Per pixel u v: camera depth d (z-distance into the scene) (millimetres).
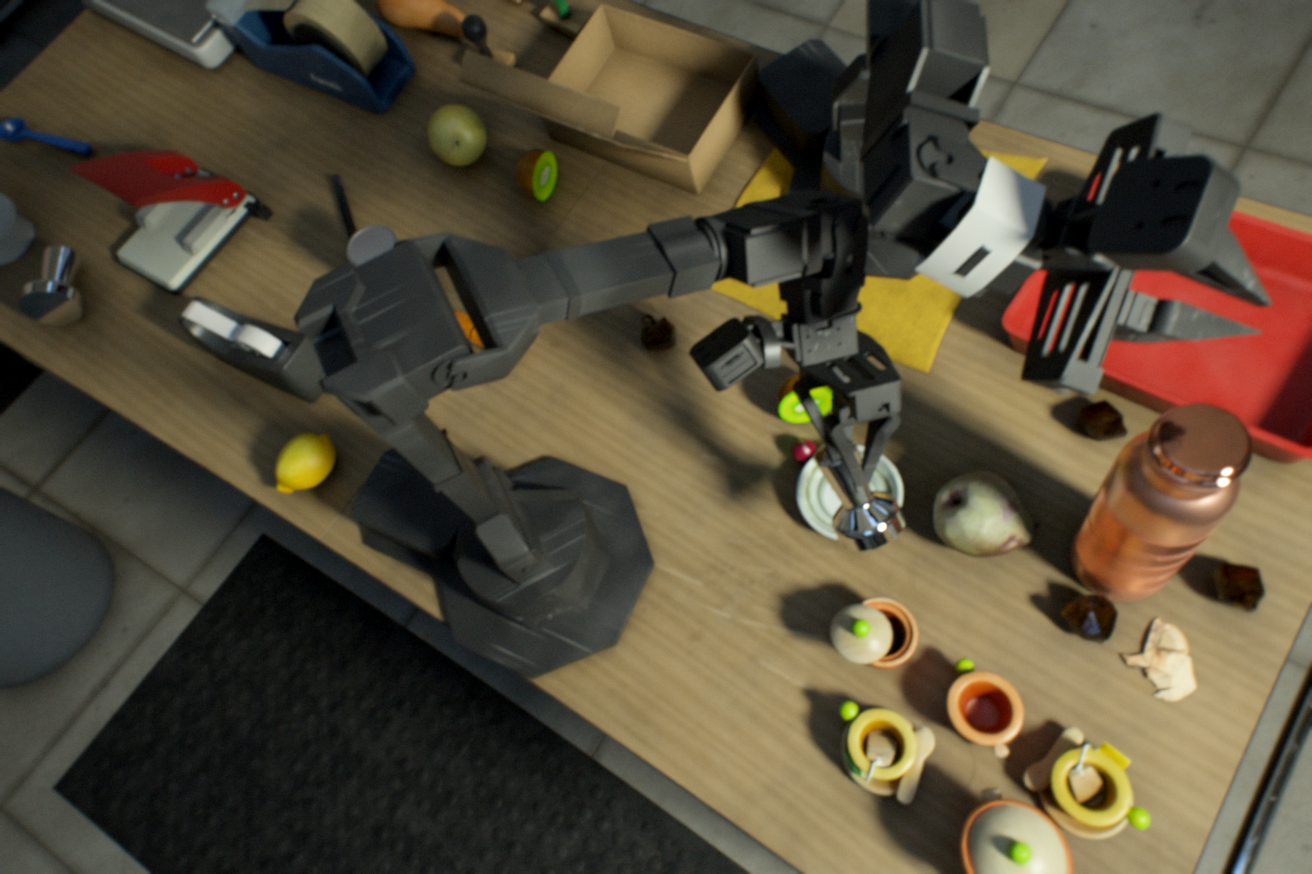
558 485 944
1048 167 1083
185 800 1914
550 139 1234
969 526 873
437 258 659
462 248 642
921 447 980
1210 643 865
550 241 1171
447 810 1813
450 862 1776
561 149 1224
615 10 1209
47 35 2887
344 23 1222
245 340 1110
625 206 1171
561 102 990
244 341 1110
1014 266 551
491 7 1344
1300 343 953
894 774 830
